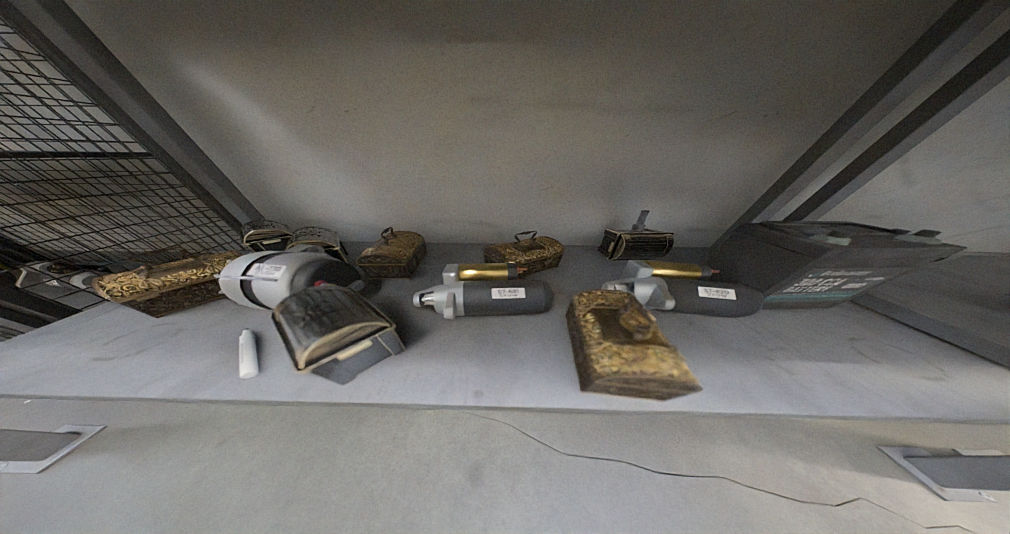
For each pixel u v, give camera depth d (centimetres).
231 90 42.5
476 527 26.4
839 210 59.0
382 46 37.5
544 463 32.0
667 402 23.6
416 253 47.6
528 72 39.6
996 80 33.5
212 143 49.8
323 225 66.5
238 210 54.1
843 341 31.7
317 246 39.1
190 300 36.3
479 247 61.8
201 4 34.5
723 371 27.1
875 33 35.2
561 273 48.9
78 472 30.5
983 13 28.7
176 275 34.2
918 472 31.2
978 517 27.6
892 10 33.4
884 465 32.2
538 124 45.6
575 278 47.0
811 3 33.1
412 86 41.4
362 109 44.3
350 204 60.9
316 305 23.5
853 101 41.7
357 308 24.9
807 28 35.0
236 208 53.7
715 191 55.7
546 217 62.7
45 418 36.5
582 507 28.0
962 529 26.7
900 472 31.5
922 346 31.1
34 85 42.6
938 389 25.3
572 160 50.8
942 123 37.7
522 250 43.1
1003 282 47.5
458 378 25.9
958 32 30.0
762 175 52.5
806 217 52.2
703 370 27.2
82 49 33.1
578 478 30.5
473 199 58.9
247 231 46.9
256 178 55.8
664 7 33.7
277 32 36.6
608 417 37.6
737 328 33.9
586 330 25.3
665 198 57.5
